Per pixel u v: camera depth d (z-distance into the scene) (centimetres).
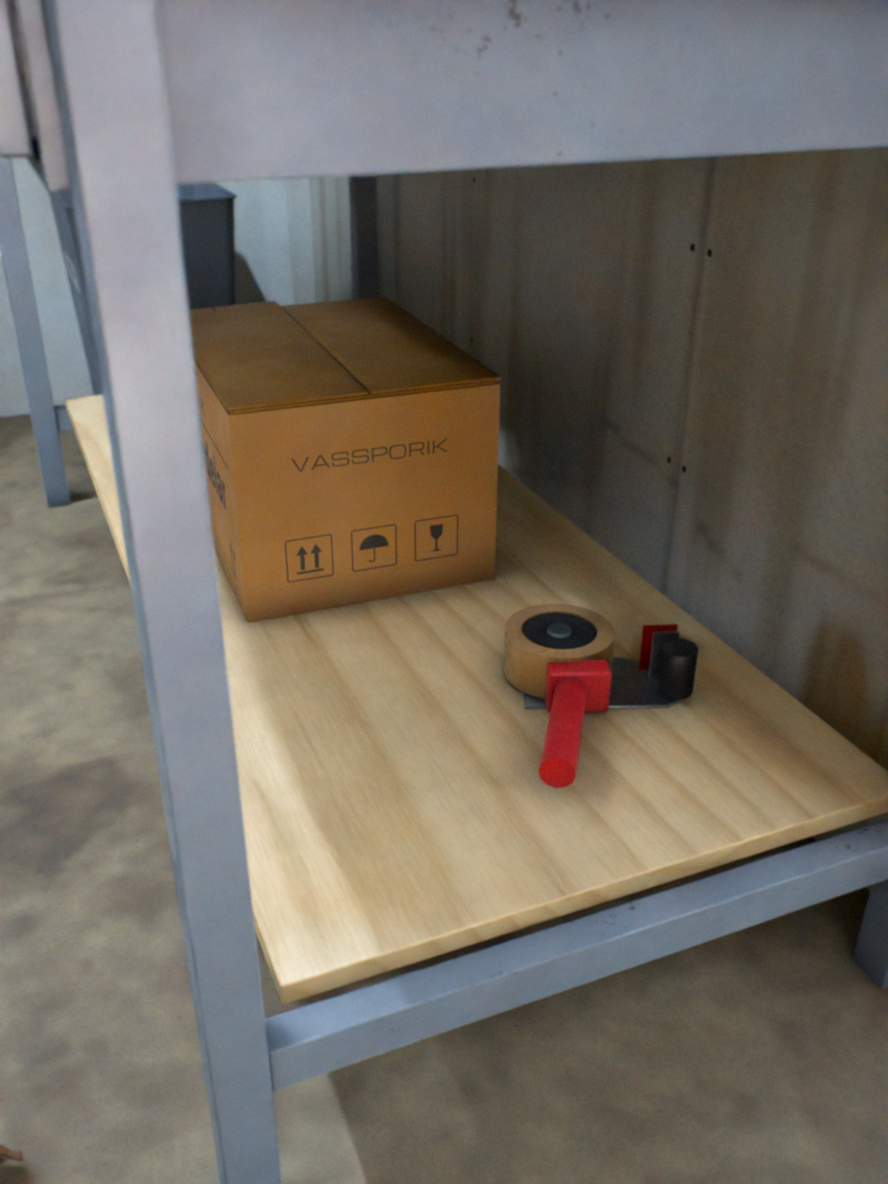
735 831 90.4
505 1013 98.5
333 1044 75.6
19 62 47.4
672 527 134.0
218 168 50.7
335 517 118.9
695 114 58.9
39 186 225.3
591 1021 97.8
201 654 57.3
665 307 126.9
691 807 93.1
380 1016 76.3
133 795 125.8
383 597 125.8
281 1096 91.0
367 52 51.0
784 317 108.4
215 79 49.0
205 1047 70.5
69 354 242.4
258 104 50.2
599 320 141.0
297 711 105.8
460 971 79.8
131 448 50.9
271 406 110.8
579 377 148.6
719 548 125.7
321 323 138.3
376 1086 91.9
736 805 93.3
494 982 79.4
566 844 88.9
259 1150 76.8
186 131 49.5
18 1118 89.2
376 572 123.9
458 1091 91.4
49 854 117.0
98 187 45.5
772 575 117.6
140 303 48.2
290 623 120.9
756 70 59.1
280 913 82.1
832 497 106.7
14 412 243.3
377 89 51.9
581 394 148.9
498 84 54.1
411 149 53.8
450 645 116.7
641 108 57.5
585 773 97.2
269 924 81.1
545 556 135.7
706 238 117.5
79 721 138.9
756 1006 99.2
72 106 43.8
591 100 56.3
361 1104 90.3
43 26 45.6
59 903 110.6
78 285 205.1
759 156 107.5
